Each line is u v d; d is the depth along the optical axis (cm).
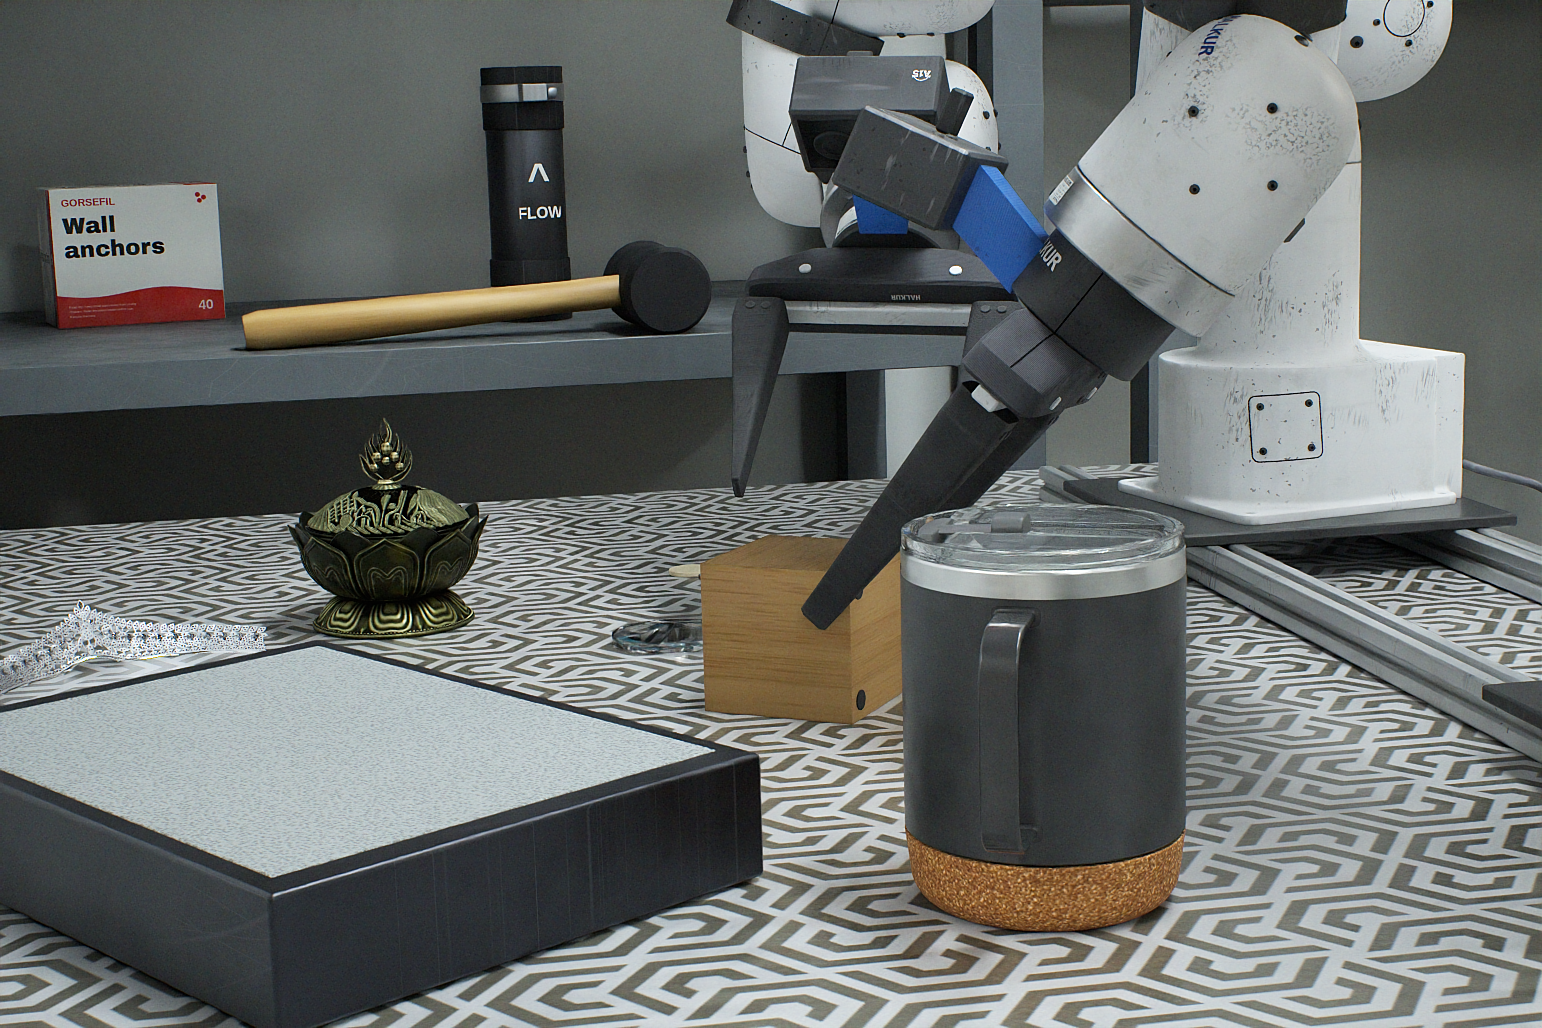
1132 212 83.9
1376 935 66.5
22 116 185.0
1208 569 113.7
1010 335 84.6
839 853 75.1
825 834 77.1
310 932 61.1
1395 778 81.5
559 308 153.5
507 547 129.0
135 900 65.5
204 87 187.6
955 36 196.7
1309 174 83.0
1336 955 65.1
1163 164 83.3
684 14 194.8
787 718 91.6
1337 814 77.7
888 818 78.6
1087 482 129.1
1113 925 67.9
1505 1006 61.2
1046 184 204.0
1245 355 118.2
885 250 108.3
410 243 193.1
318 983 61.4
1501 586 111.1
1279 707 91.2
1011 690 62.8
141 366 144.8
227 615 113.5
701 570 92.1
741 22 113.5
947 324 107.2
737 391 104.3
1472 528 115.7
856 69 102.9
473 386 149.5
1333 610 99.0
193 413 191.6
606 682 98.2
